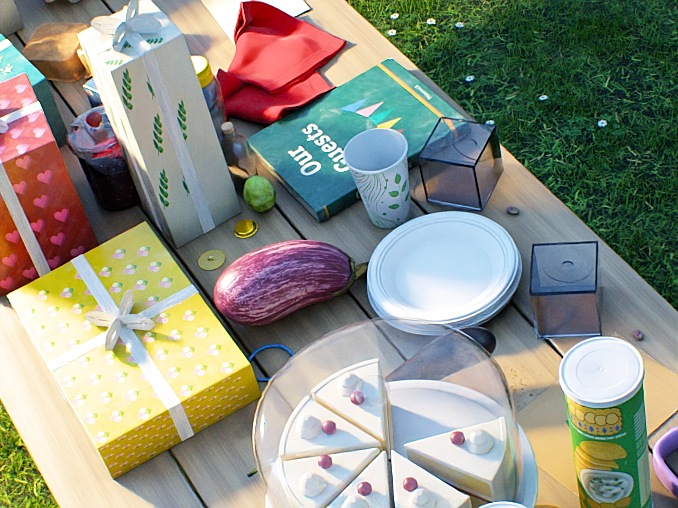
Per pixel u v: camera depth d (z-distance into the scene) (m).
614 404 1.464
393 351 1.869
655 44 3.308
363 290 1.946
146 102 1.902
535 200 1.994
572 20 3.415
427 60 3.393
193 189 2.017
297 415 1.603
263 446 1.808
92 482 1.819
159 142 1.947
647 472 1.581
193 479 1.795
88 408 1.818
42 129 1.963
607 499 1.577
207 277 2.014
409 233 1.952
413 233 1.952
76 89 2.340
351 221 2.032
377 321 1.907
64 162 2.061
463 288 1.889
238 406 1.849
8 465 2.842
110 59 1.866
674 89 3.201
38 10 2.505
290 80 2.230
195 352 1.847
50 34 2.386
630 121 3.161
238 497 1.765
